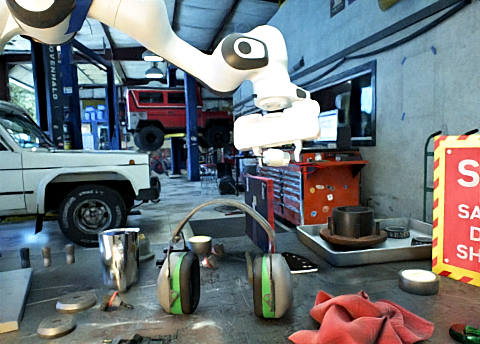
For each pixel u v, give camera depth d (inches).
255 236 43.90
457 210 31.02
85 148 792.57
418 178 153.69
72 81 301.26
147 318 26.24
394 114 167.07
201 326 24.85
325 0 226.53
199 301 28.83
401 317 22.48
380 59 175.30
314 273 34.17
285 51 34.27
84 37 501.52
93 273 35.97
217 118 501.56
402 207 164.77
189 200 307.70
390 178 172.27
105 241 31.56
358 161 163.18
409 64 155.66
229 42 31.61
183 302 25.50
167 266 25.65
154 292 30.87
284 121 33.19
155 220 229.46
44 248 38.14
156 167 594.15
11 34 27.86
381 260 36.13
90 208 171.50
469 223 30.25
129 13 28.76
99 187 168.28
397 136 165.76
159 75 594.54
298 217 179.02
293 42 281.01
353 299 22.13
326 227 44.05
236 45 31.54
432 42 142.30
